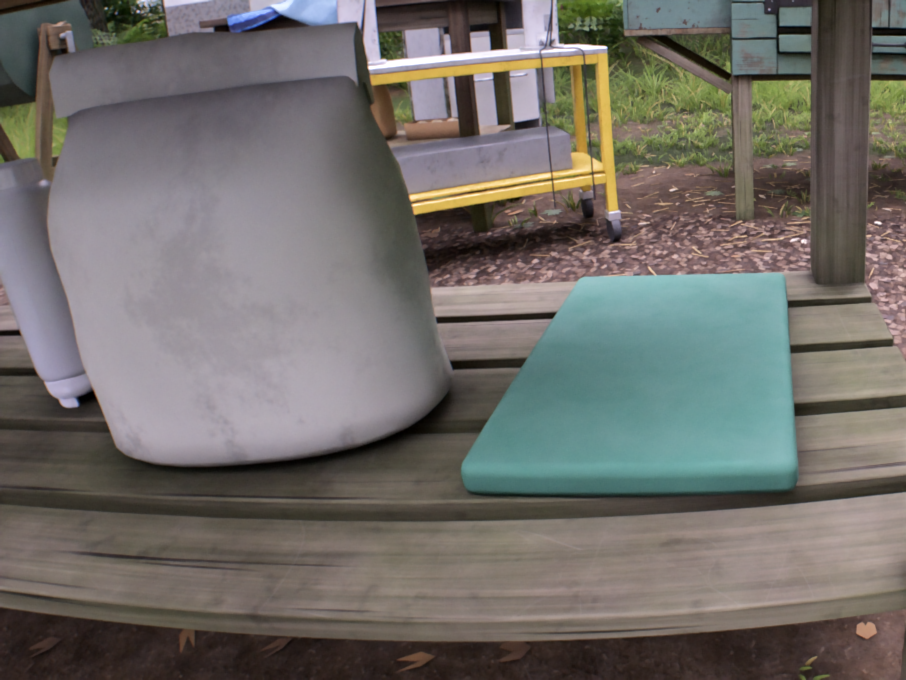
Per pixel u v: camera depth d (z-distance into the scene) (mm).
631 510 449
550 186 1766
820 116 745
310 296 401
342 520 408
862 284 818
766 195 2440
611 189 1880
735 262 1799
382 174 448
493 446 441
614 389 523
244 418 397
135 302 347
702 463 443
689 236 1992
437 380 505
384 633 323
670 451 452
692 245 1918
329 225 402
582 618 344
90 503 359
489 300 737
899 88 5226
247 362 388
